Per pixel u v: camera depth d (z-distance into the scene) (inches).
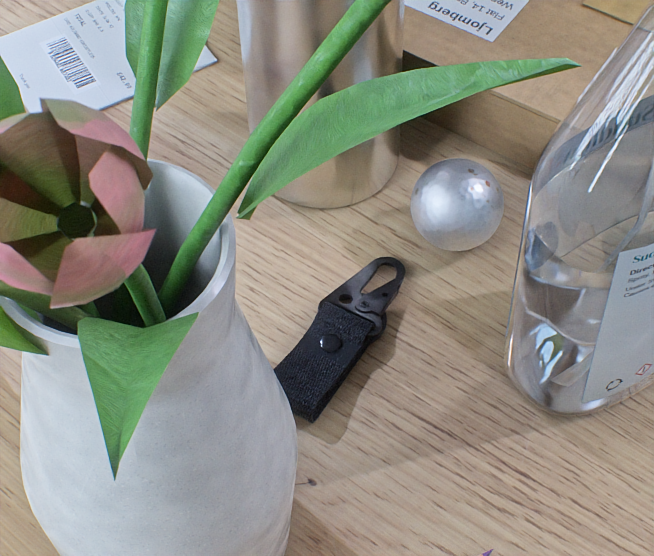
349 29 12.11
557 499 21.14
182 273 15.61
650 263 18.87
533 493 21.21
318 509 21.10
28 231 8.49
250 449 17.01
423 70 12.91
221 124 26.34
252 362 16.76
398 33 22.54
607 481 21.32
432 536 20.78
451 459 21.62
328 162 23.85
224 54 27.58
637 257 18.61
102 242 7.02
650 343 20.92
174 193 15.97
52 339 14.30
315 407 22.20
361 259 24.19
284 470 18.03
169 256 17.02
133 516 16.71
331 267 24.09
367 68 22.31
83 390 15.16
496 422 22.03
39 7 28.57
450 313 23.41
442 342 23.04
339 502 21.17
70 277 7.08
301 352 22.52
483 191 23.14
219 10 28.42
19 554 20.71
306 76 12.70
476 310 23.44
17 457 21.77
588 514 20.97
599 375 20.99
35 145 8.11
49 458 16.63
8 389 22.59
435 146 25.88
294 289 23.80
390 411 22.20
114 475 10.29
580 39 25.34
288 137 14.14
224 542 17.51
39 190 8.48
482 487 21.29
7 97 15.05
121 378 11.56
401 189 25.21
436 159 25.67
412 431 21.95
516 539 20.73
